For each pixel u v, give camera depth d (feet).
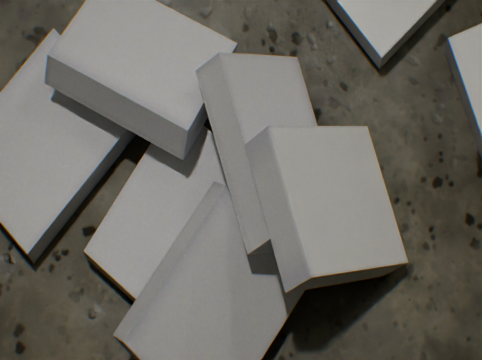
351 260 2.833
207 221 2.878
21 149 3.069
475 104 3.047
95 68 2.972
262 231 2.816
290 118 3.009
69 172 3.053
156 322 2.842
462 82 3.070
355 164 2.980
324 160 2.892
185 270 2.863
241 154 2.852
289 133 2.828
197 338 2.882
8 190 3.048
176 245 2.909
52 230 3.061
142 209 3.027
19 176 3.055
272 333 2.954
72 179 3.049
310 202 2.795
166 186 3.036
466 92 3.059
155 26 3.093
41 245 3.060
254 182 2.814
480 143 3.067
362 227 2.911
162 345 2.850
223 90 2.885
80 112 3.085
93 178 3.083
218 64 2.894
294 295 2.972
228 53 2.917
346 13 3.113
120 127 3.074
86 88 2.977
